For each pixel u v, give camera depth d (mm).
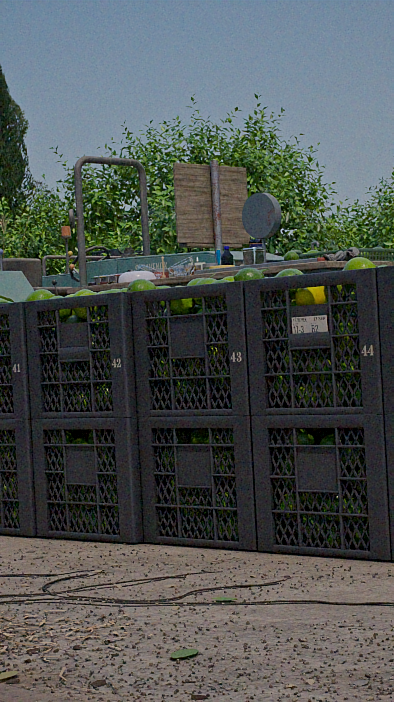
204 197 7728
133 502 3540
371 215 26802
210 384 3624
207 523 3407
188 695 1944
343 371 3100
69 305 3669
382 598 2623
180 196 7609
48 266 26078
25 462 3800
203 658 2184
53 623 2544
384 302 3018
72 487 3699
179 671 2103
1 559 3418
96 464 3623
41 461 3765
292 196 21964
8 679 2103
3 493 3908
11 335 3822
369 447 3058
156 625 2473
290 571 2998
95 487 3636
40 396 3759
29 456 3795
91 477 3642
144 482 3540
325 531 3197
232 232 7862
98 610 2652
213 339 3373
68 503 3699
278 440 3241
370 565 3008
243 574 2991
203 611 2568
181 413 3443
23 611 2684
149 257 10918
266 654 2181
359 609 2525
